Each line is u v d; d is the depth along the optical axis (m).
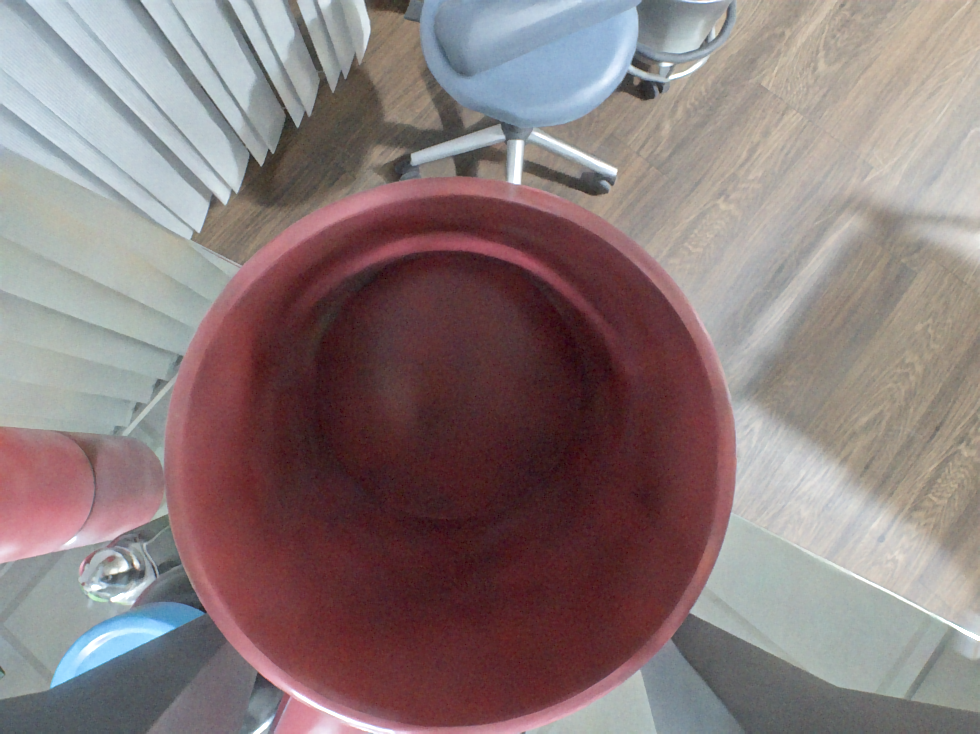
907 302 1.466
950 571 1.365
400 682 0.102
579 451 0.173
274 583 0.106
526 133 1.379
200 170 1.311
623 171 1.512
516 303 0.183
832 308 1.461
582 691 0.093
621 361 0.138
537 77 1.024
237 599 0.093
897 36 1.583
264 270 0.087
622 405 0.143
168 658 0.090
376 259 0.146
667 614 0.094
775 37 1.577
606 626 0.104
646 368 0.121
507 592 0.133
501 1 0.960
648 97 1.538
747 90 1.551
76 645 0.197
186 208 1.364
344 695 0.093
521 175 1.401
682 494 0.105
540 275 0.158
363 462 0.183
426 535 0.171
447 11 0.974
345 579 0.128
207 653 0.092
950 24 1.591
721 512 0.093
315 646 0.101
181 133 1.204
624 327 0.123
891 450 1.408
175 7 1.004
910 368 1.440
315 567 0.123
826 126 1.538
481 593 0.136
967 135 1.539
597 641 0.102
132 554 0.327
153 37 1.028
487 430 0.184
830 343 1.448
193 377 0.087
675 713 0.096
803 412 1.421
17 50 0.836
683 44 1.376
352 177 1.502
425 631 0.119
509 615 0.123
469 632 0.120
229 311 0.087
